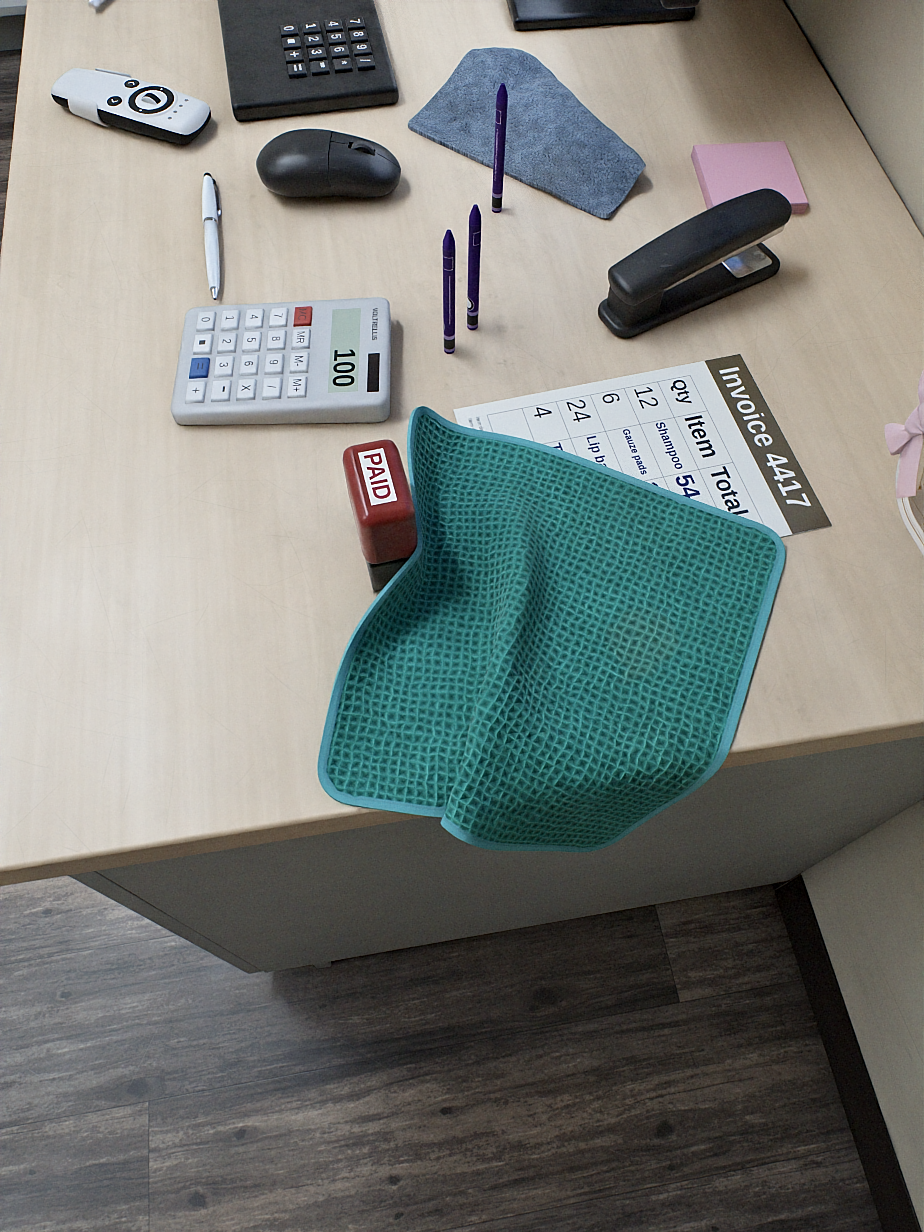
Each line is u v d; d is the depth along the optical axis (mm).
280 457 588
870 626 534
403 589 520
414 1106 1062
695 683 513
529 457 585
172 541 556
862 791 737
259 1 806
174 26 814
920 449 534
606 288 664
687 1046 1095
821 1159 1041
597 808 508
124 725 499
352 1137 1046
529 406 609
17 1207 1011
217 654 520
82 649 521
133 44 800
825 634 531
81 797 480
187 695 508
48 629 527
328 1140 1045
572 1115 1059
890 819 873
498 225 695
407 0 838
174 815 476
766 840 859
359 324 618
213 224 678
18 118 749
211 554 552
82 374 619
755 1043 1098
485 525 554
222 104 761
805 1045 1097
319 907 782
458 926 1008
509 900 914
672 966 1138
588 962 1139
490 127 738
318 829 492
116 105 727
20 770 487
